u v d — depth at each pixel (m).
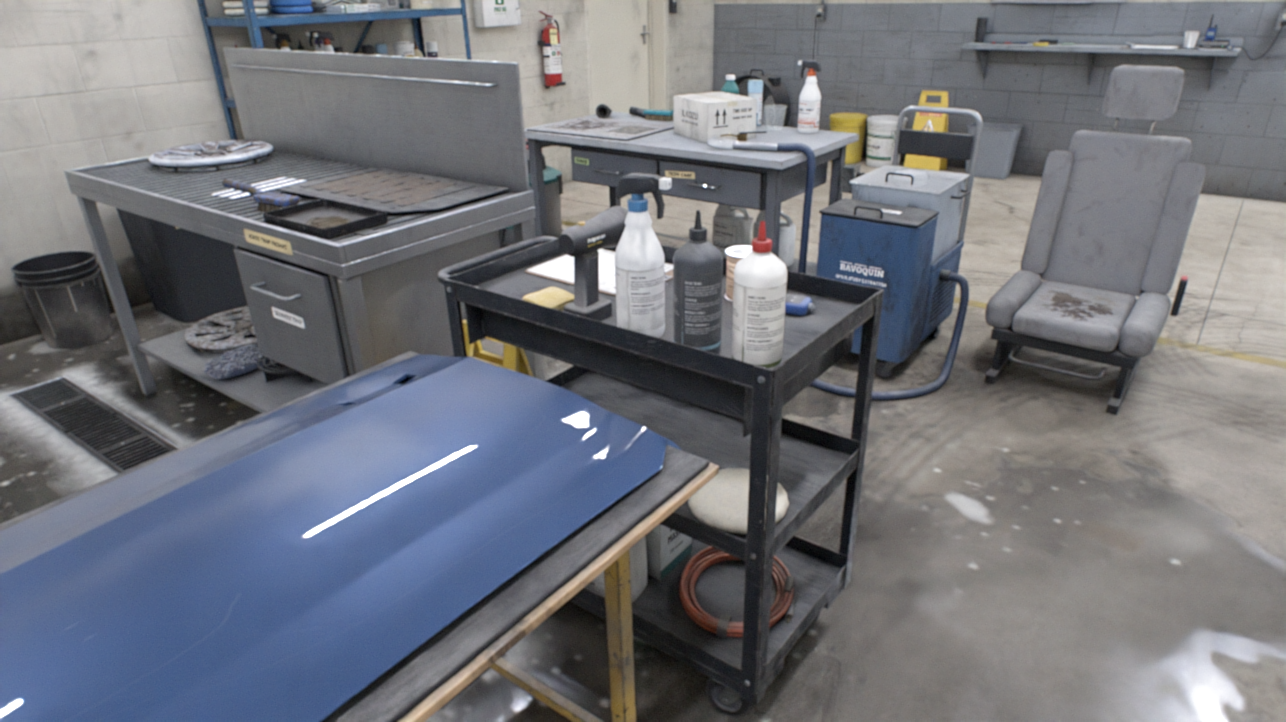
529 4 5.542
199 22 3.911
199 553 0.955
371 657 0.842
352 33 4.557
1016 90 6.041
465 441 1.187
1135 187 2.993
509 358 2.040
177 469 1.162
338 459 1.141
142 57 3.753
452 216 2.109
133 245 3.772
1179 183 2.889
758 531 1.391
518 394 1.329
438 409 1.279
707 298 1.333
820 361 1.526
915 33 6.325
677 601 1.792
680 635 1.698
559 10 5.779
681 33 6.989
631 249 1.390
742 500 1.549
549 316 1.520
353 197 2.283
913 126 6.233
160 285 3.771
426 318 2.226
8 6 3.320
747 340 1.291
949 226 3.127
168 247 3.612
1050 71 5.862
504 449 1.176
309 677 0.814
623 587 1.224
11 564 0.954
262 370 2.655
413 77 2.443
